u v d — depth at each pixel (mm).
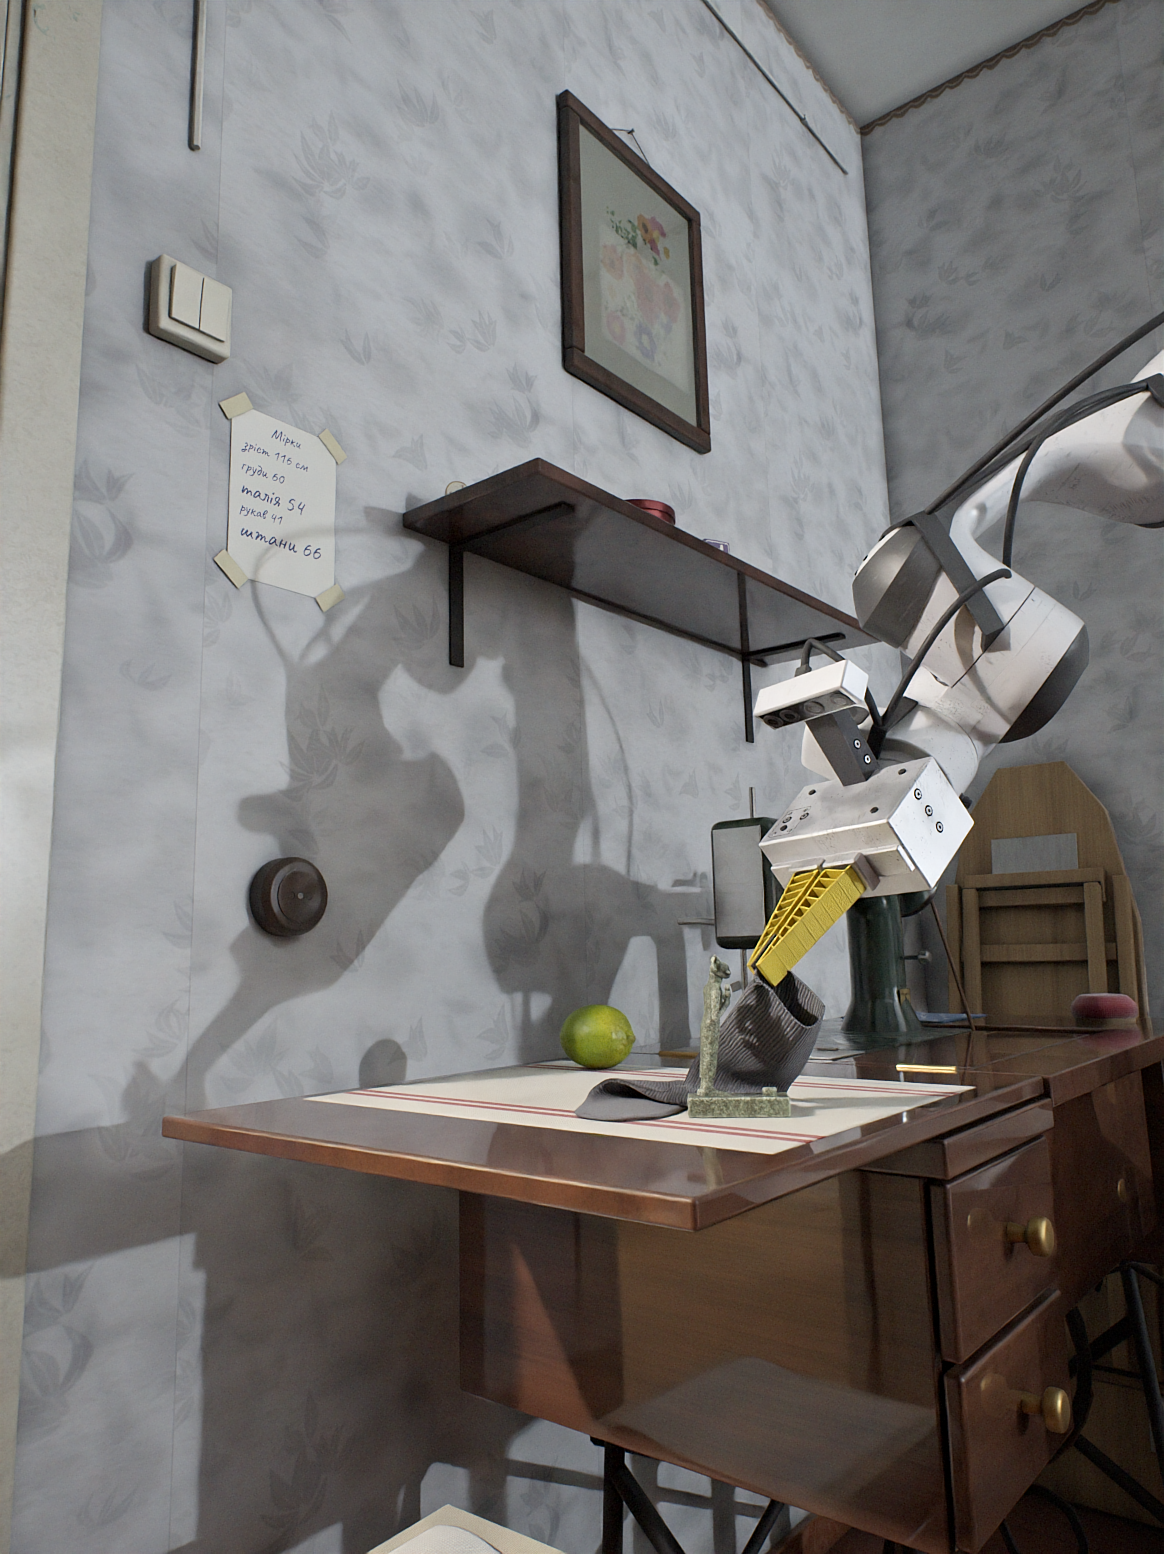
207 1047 897
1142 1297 1630
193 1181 873
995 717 809
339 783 1040
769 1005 686
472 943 1152
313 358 1082
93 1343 796
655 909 1422
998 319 2153
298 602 1029
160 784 894
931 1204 666
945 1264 656
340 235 1132
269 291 1049
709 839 1548
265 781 975
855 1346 683
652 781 1454
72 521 864
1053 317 2082
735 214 1869
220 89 1034
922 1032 1221
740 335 1826
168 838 894
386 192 1195
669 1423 763
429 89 1274
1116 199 2030
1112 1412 1632
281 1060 951
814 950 1754
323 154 1128
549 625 1323
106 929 843
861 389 2224
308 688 1025
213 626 953
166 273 938
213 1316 872
